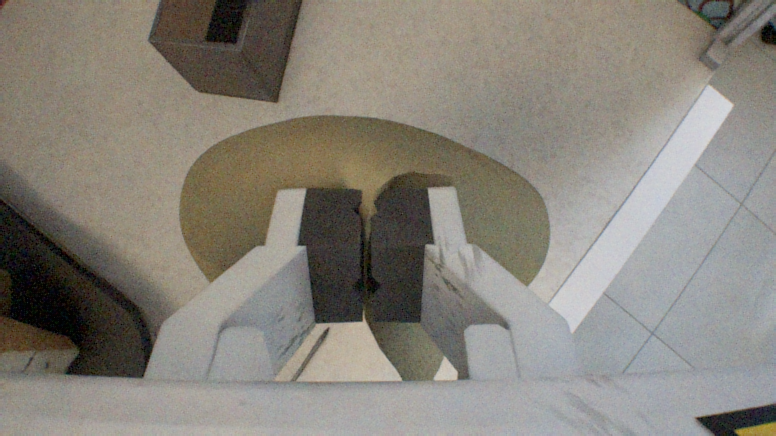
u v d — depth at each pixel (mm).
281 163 132
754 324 1267
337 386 56
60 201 483
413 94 476
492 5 484
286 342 89
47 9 513
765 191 1309
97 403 53
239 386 56
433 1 487
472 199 129
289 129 148
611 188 455
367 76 481
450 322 86
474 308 78
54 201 484
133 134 487
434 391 55
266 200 139
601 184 456
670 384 55
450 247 85
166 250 471
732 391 54
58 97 498
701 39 469
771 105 1338
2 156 494
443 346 91
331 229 88
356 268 89
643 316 1288
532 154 463
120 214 478
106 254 473
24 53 508
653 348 1277
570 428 51
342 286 91
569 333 70
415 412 53
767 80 1348
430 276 87
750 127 1334
